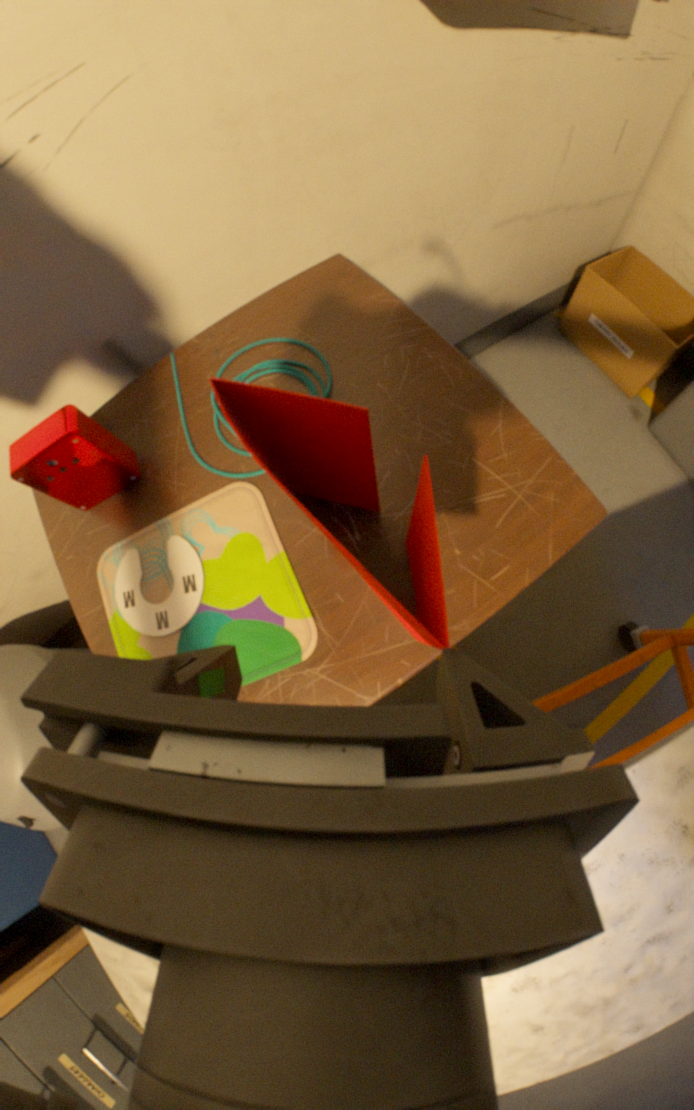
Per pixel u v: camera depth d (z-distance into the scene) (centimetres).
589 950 23.4
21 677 48.1
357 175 36.2
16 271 23.6
